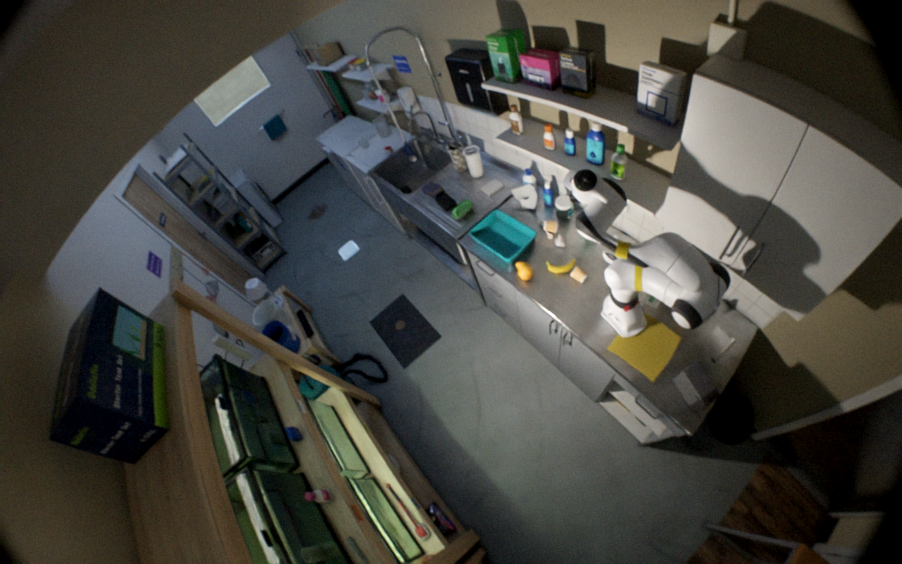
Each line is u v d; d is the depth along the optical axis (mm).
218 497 576
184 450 613
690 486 1427
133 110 681
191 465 584
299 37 3081
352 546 926
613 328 1291
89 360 529
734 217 683
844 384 663
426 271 2955
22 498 287
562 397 2023
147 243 1669
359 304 3002
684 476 1475
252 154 3948
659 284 905
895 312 386
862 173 285
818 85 370
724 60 525
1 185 442
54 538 305
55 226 658
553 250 1595
